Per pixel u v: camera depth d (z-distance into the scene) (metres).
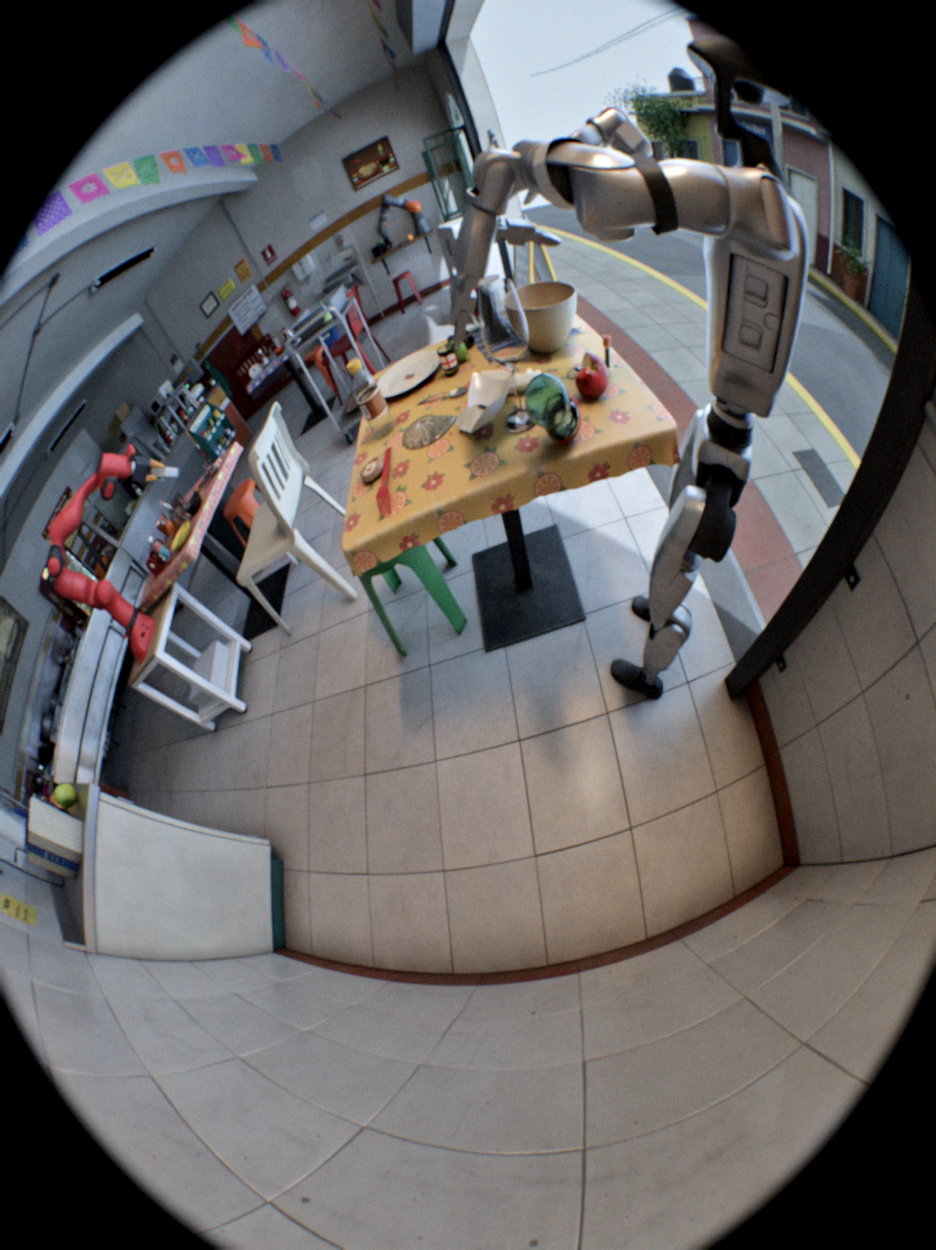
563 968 0.725
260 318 3.445
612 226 0.166
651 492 1.286
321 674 1.513
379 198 2.617
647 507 1.265
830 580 0.362
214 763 1.570
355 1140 0.182
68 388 1.374
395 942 0.937
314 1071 0.316
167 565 1.143
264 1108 0.186
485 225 0.256
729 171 0.076
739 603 0.968
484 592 1.365
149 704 2.244
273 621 1.812
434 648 1.350
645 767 0.913
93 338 1.446
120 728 2.473
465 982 0.766
